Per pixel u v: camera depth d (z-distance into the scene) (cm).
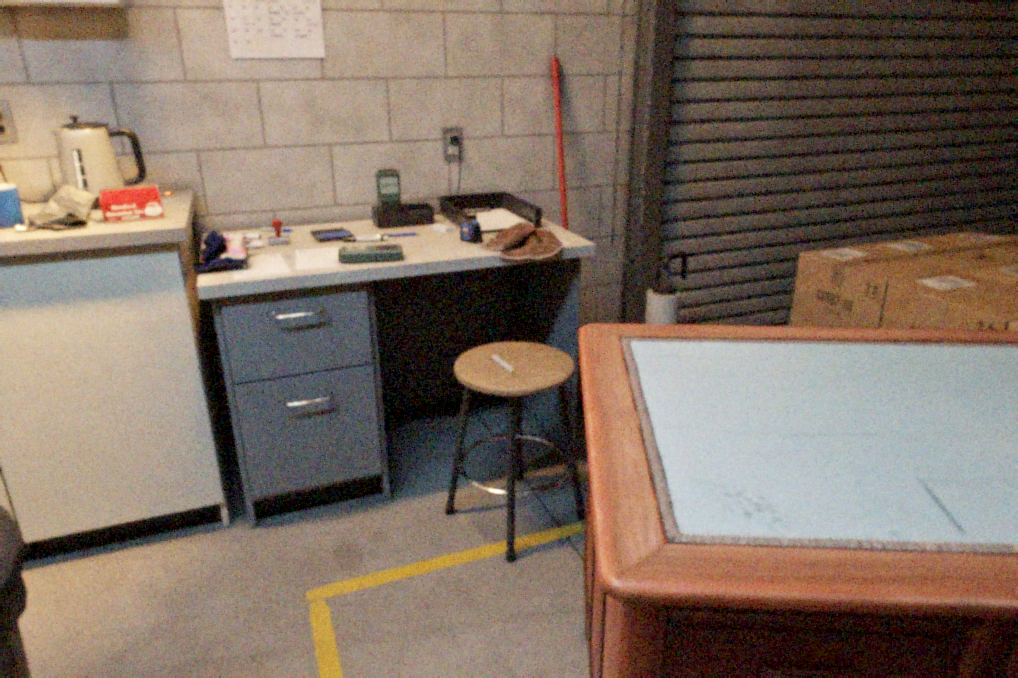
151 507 194.1
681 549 76.3
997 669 74.9
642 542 77.5
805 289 258.4
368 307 193.2
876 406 107.9
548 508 213.4
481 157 251.8
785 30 270.6
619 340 133.2
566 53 250.1
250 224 231.4
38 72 197.6
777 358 125.4
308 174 232.6
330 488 215.3
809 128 290.2
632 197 277.3
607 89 260.3
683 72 261.1
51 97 200.6
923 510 83.0
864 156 305.8
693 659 77.0
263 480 199.0
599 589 113.3
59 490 183.7
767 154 287.2
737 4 259.7
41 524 185.0
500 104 247.8
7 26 191.7
